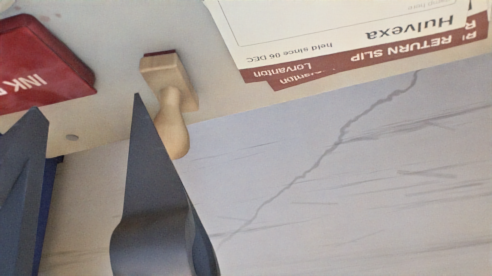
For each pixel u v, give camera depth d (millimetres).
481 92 425
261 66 341
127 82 361
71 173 574
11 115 397
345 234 416
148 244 120
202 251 159
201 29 312
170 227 122
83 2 289
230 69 350
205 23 307
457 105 428
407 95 451
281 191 458
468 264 370
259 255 438
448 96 435
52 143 440
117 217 519
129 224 129
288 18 298
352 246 410
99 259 504
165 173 144
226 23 302
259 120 503
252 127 502
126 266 119
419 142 427
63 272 515
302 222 436
